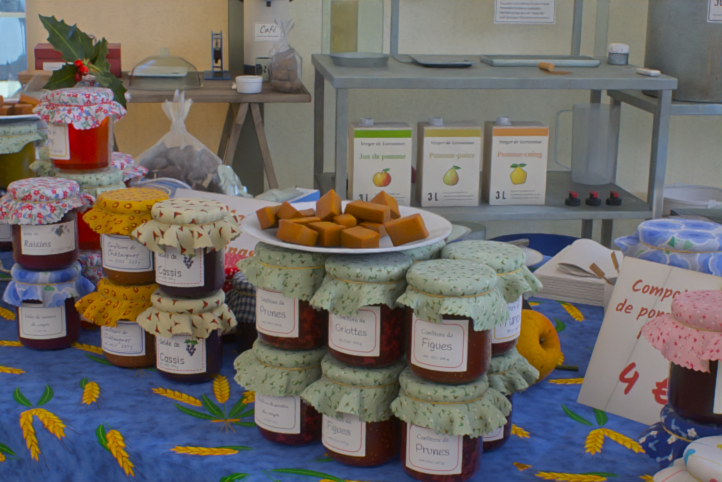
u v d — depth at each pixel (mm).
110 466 1057
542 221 4200
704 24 3577
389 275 958
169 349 1167
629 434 1084
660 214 3462
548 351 1174
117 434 1062
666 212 3839
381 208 1040
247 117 3917
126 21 3851
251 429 1079
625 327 1149
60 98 1271
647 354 1127
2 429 1116
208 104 3945
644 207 3506
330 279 971
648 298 1143
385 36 3977
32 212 1215
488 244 1035
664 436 902
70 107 1269
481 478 990
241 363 1062
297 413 1027
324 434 1011
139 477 1044
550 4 3834
